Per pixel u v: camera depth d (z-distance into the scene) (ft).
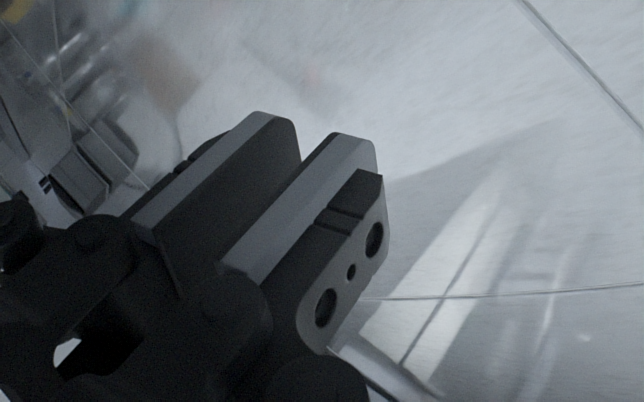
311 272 0.278
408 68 0.656
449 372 1.446
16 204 0.268
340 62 0.715
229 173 0.325
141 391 0.190
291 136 0.381
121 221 0.271
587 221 0.683
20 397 0.189
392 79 0.684
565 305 0.860
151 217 0.281
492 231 0.805
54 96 1.940
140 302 0.266
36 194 4.944
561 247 0.749
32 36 1.570
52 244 0.249
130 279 0.260
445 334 1.228
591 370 0.994
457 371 1.402
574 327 0.899
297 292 0.266
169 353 0.209
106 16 1.058
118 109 1.448
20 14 1.504
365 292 1.298
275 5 0.708
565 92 0.564
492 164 0.698
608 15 0.485
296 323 0.251
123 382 0.191
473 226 0.821
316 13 0.676
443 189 0.792
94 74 1.376
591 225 0.685
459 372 1.400
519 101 0.603
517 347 1.077
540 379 1.151
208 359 0.210
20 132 3.896
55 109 2.105
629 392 0.992
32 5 1.355
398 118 0.731
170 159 1.454
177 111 1.163
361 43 0.669
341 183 0.335
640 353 0.860
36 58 1.728
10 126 3.896
